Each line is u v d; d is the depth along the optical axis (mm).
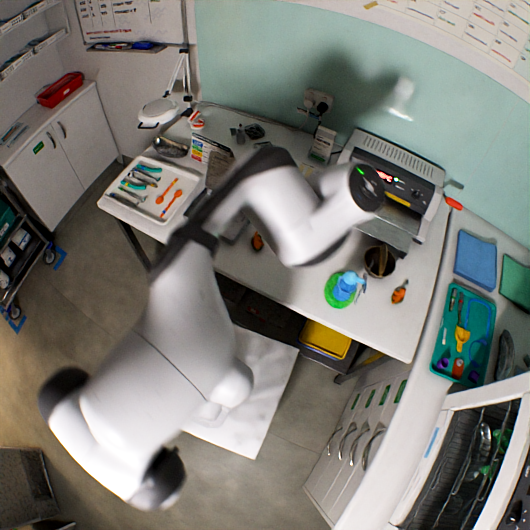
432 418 793
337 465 1053
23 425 1328
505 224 1113
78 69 1527
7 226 1379
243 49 1068
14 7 807
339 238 430
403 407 814
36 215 1719
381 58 862
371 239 1075
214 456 1446
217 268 994
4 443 1217
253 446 829
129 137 1987
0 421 1290
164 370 254
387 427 850
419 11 640
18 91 1301
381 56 855
